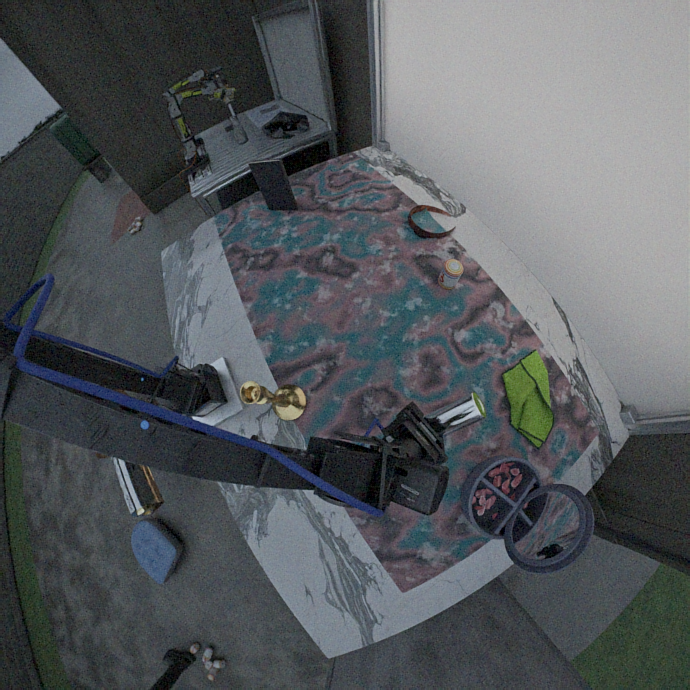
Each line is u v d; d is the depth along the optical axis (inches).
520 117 14.15
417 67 18.47
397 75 21.46
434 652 18.91
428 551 15.45
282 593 14.55
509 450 17.86
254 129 54.03
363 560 15.63
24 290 88.54
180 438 5.31
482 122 17.76
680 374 10.67
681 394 10.80
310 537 16.65
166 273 28.34
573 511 10.30
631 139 7.92
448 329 22.31
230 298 25.57
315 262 26.19
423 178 30.55
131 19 26.38
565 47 7.37
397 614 13.28
